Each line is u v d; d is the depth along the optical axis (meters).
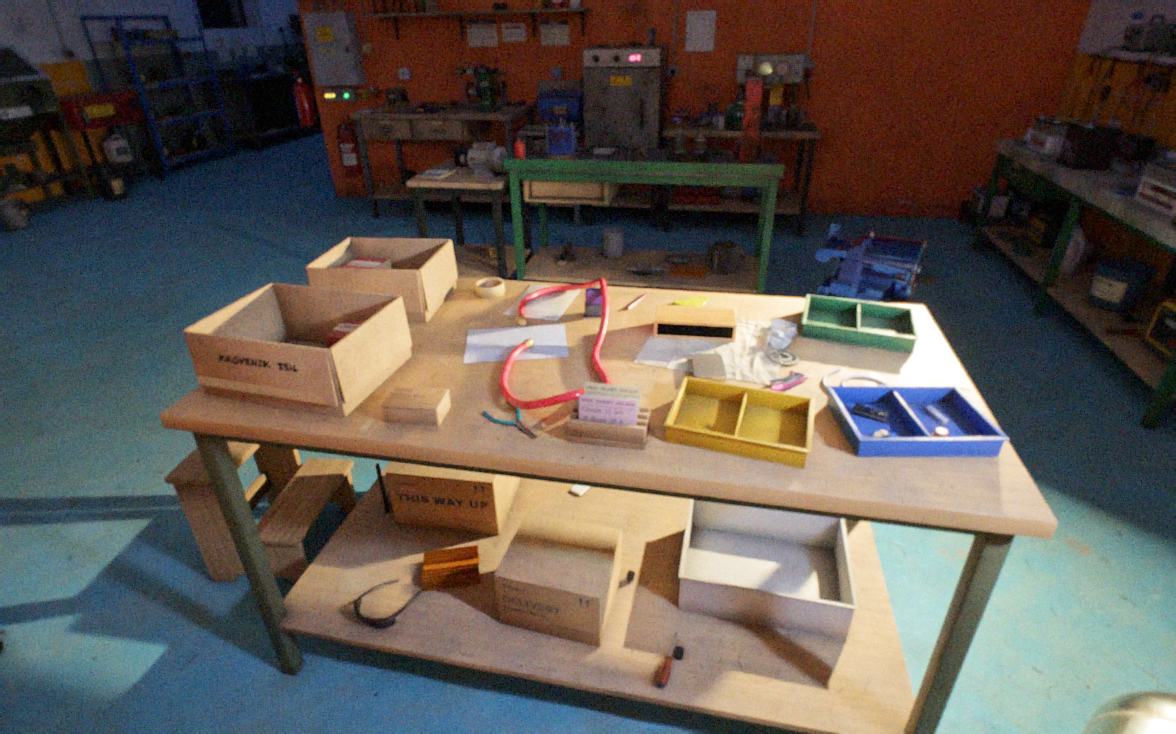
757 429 1.165
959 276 3.990
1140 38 3.355
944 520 0.986
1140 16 3.481
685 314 1.511
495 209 3.426
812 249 4.497
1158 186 2.646
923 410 1.207
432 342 1.516
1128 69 3.792
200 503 1.802
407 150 5.789
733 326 1.460
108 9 6.867
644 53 4.401
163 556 2.056
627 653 1.493
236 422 1.234
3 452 2.580
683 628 1.550
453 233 5.028
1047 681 1.606
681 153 3.174
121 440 2.635
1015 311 3.521
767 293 3.825
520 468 1.125
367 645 1.539
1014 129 4.689
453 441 1.162
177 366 3.191
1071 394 2.769
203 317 3.713
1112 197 2.836
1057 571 1.914
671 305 1.673
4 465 2.503
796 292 3.828
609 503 1.950
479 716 1.562
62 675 1.687
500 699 1.599
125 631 1.805
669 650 1.498
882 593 1.628
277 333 1.505
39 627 1.824
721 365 1.359
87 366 3.213
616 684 1.425
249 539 1.455
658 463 1.091
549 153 3.456
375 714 1.572
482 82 4.851
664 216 4.879
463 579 1.683
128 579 1.974
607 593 1.518
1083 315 3.073
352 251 1.813
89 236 5.192
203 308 3.830
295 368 1.208
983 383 2.866
